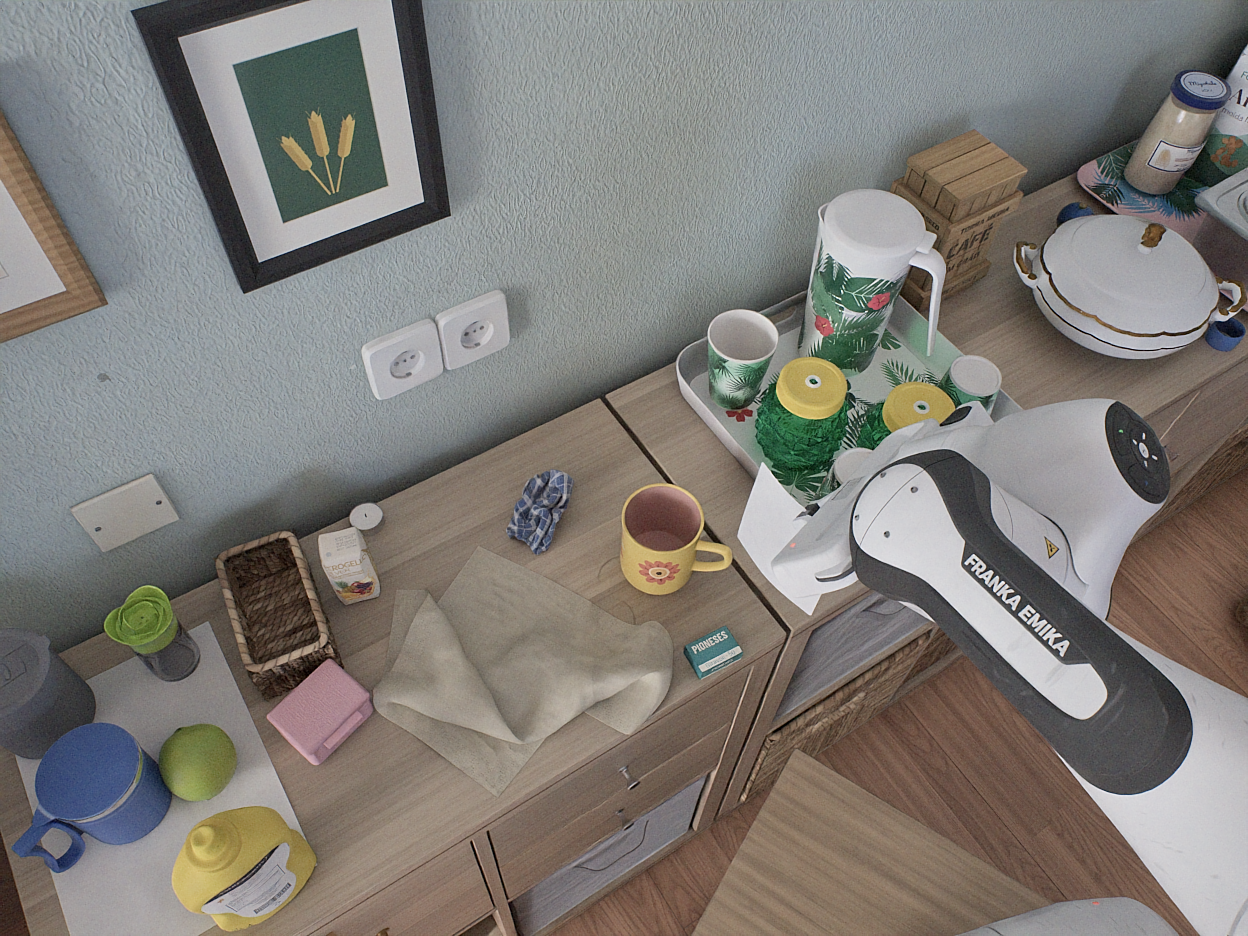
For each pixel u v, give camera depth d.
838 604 1.101
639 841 1.511
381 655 1.042
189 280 0.823
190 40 0.676
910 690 1.839
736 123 1.062
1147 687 0.451
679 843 1.651
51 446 0.867
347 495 1.155
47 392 0.825
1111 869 1.691
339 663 1.014
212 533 1.070
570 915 1.580
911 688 1.830
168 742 0.917
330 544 1.000
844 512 0.800
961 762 1.787
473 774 0.973
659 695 1.010
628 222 1.081
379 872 0.919
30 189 0.680
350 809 0.951
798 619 1.085
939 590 0.555
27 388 0.812
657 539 1.121
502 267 1.022
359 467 1.129
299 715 0.954
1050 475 0.631
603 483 1.178
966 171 1.219
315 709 0.958
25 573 0.960
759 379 1.194
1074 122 1.483
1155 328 1.227
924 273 1.302
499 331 1.074
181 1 0.656
